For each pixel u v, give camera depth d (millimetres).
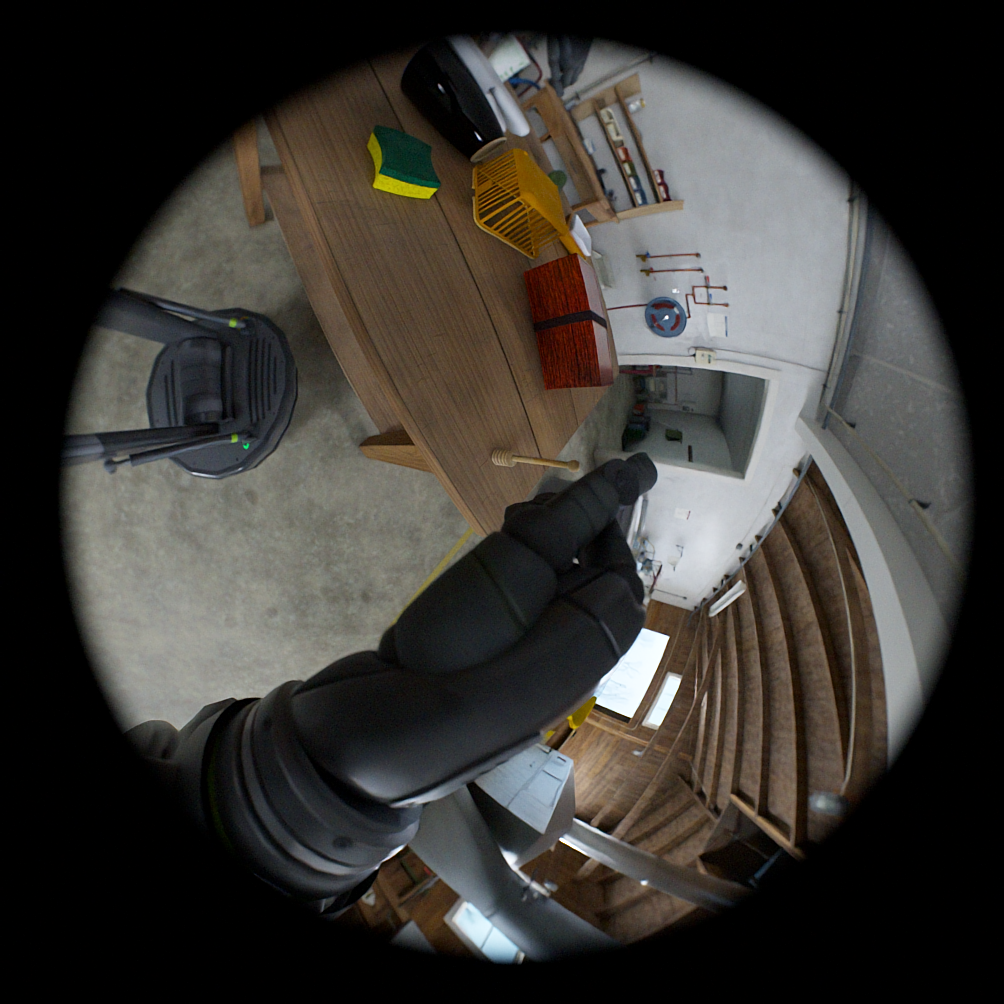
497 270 184
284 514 528
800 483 968
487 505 269
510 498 302
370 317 110
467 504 244
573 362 260
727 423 3275
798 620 718
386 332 127
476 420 229
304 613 589
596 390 486
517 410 277
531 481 333
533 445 320
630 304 1282
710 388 3764
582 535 56
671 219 448
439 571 1248
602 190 386
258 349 213
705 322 968
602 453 2819
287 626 502
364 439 780
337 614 736
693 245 527
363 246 70
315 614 637
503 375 244
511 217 156
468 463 233
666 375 4230
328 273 73
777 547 1349
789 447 966
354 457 760
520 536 50
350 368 501
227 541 303
